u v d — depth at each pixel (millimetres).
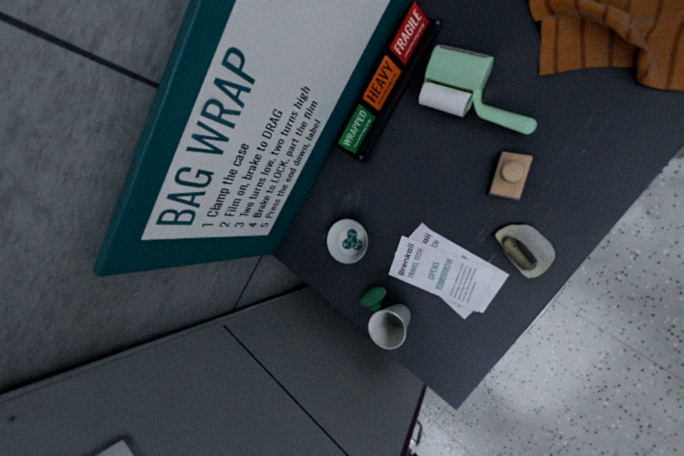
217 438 539
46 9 277
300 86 533
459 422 1482
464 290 614
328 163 746
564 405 1300
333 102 635
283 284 1075
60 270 422
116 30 324
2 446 392
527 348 1354
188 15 344
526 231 561
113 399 507
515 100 574
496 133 589
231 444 543
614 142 514
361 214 711
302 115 581
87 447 435
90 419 466
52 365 501
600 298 1242
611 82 514
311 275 772
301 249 783
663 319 1162
